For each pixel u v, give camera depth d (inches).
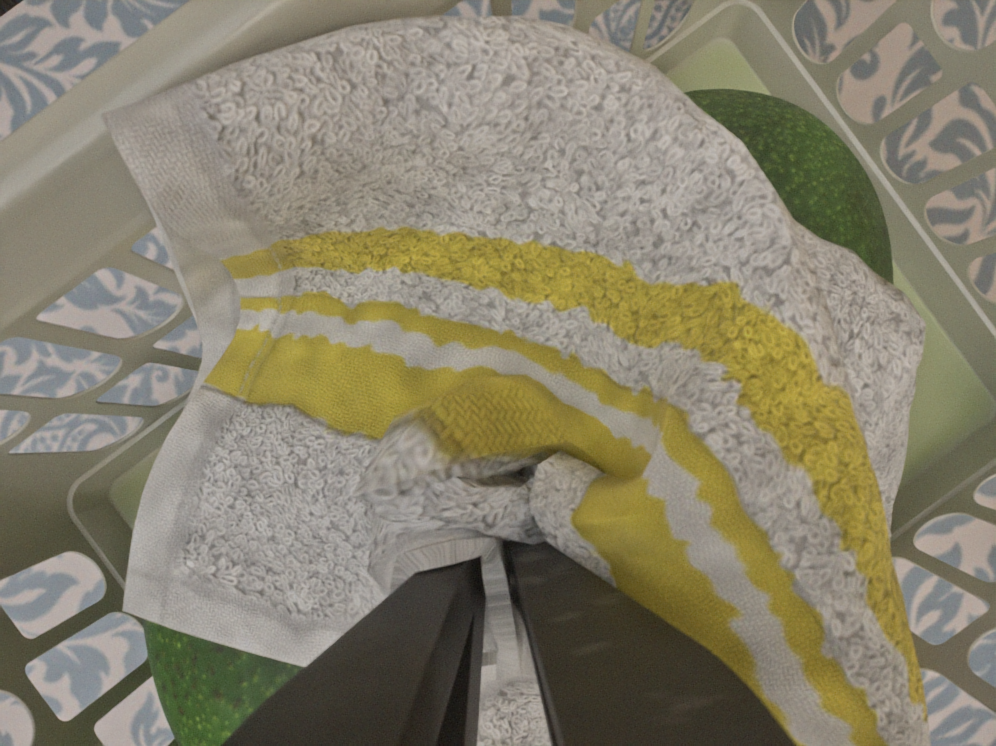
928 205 7.86
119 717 7.91
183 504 4.96
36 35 7.88
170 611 5.02
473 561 4.45
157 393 7.89
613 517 3.68
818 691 3.55
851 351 4.60
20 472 6.18
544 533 4.21
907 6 5.77
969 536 7.87
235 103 3.29
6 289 4.03
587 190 4.06
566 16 7.86
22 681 5.64
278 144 3.47
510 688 5.37
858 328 4.59
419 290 4.90
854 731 3.56
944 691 7.88
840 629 3.51
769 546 3.47
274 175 3.59
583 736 2.43
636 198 3.95
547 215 4.29
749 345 3.52
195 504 4.94
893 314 4.64
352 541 4.71
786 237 3.53
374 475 4.11
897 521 7.29
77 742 5.71
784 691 3.58
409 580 4.02
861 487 3.46
